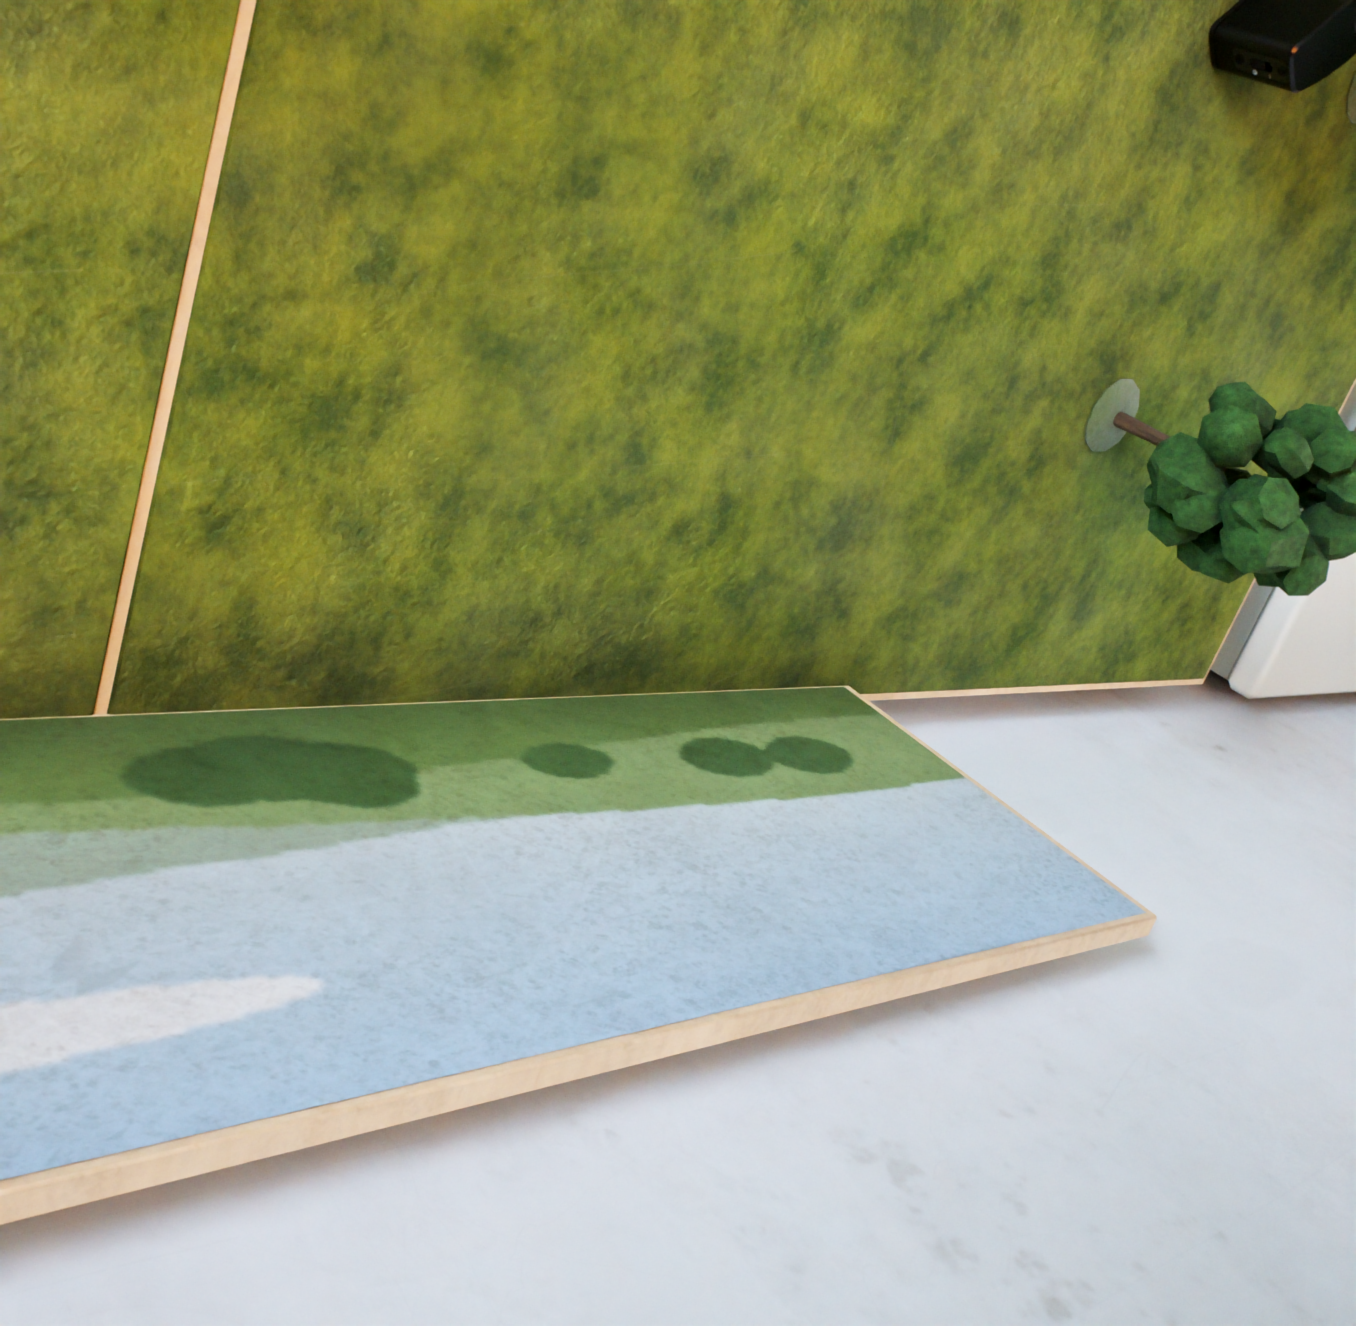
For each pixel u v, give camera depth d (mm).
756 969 431
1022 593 700
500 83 417
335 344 426
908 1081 459
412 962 382
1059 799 695
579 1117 397
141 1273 311
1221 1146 483
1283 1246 446
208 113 374
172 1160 305
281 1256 327
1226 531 601
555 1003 386
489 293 448
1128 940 591
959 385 599
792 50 471
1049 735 766
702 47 450
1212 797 763
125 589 425
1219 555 628
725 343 514
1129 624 774
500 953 398
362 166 405
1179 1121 488
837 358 550
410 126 407
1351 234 718
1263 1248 442
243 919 376
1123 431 681
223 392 413
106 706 440
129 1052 323
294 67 381
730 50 457
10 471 388
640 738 539
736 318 511
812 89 483
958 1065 476
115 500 409
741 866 481
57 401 386
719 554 563
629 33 433
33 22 341
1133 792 733
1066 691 836
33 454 389
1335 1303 430
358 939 384
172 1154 304
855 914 477
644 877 456
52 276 371
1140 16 558
